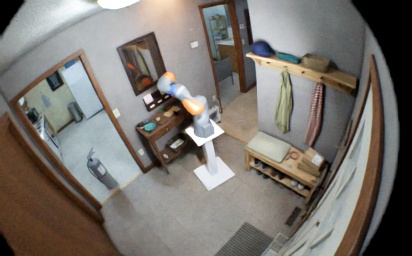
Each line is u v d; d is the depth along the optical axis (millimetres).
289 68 1573
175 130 3122
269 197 2213
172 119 2513
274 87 1886
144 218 2406
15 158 1096
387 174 118
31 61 1321
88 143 4073
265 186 2349
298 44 1349
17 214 661
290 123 1990
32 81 1417
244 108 3678
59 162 1998
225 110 3765
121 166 3265
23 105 3400
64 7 563
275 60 1460
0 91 1143
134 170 3125
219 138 3229
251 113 3517
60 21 872
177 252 1958
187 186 2666
